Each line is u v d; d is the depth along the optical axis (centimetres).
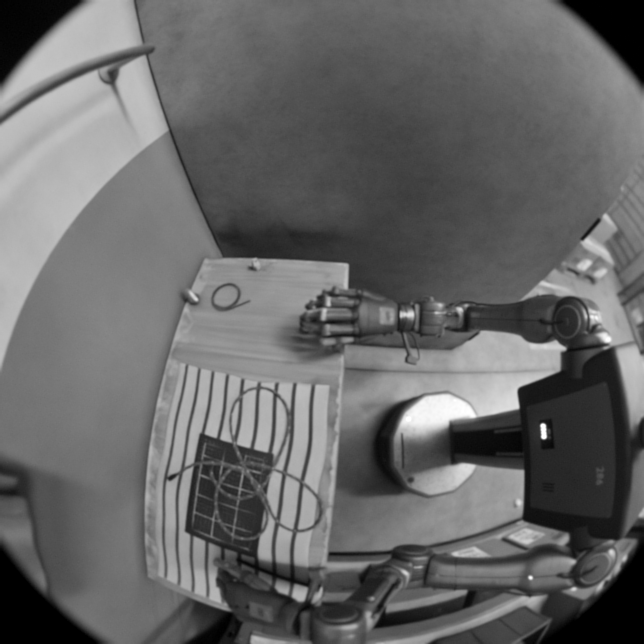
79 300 24.7
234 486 38.5
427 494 84.6
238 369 51.2
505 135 30.0
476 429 78.7
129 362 38.0
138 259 38.8
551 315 33.9
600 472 12.9
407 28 16.6
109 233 29.4
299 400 48.1
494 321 53.6
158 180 39.0
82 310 25.5
